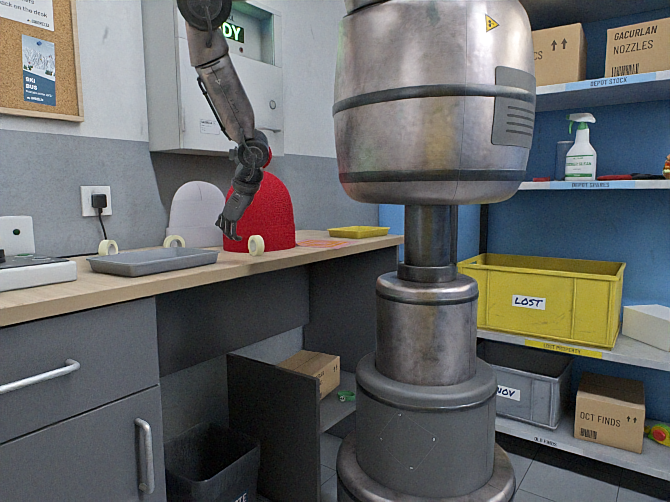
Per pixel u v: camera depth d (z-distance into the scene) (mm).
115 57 1368
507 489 949
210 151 1490
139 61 1429
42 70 1198
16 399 762
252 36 1674
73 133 1289
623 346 1719
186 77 1364
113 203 1394
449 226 978
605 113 1951
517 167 863
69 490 842
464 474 925
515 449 1990
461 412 905
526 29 839
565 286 1735
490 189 838
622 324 1865
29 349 772
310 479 1548
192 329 1602
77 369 800
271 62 1697
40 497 802
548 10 1802
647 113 1867
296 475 1585
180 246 1318
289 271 1988
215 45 870
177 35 1334
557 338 1766
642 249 1927
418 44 785
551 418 1858
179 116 1368
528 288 1812
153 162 1490
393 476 943
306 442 1540
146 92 1449
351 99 877
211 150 1456
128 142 1418
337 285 2008
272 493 1666
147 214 1486
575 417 1801
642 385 1882
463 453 918
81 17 1284
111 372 890
